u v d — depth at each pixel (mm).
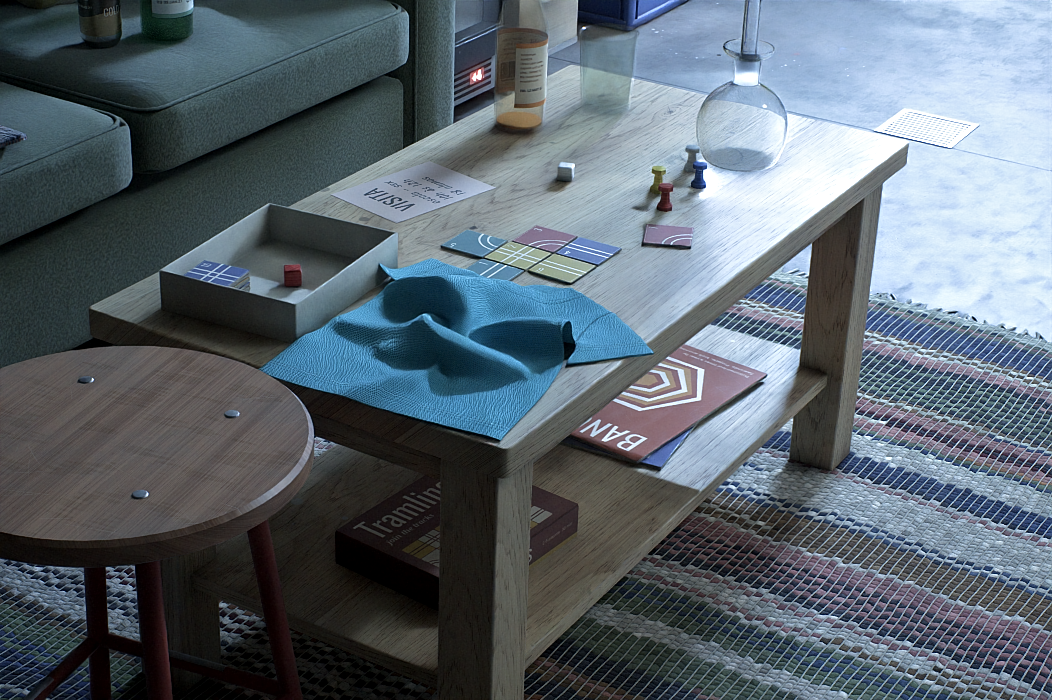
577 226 2028
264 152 2594
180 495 1455
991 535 2309
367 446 1742
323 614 1885
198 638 1980
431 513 1983
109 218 2363
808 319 2365
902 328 2809
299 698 1712
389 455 1731
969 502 2376
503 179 2139
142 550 1404
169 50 2495
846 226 2289
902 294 2926
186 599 1944
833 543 2280
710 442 2215
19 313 2267
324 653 2051
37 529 1406
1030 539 2304
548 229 2011
